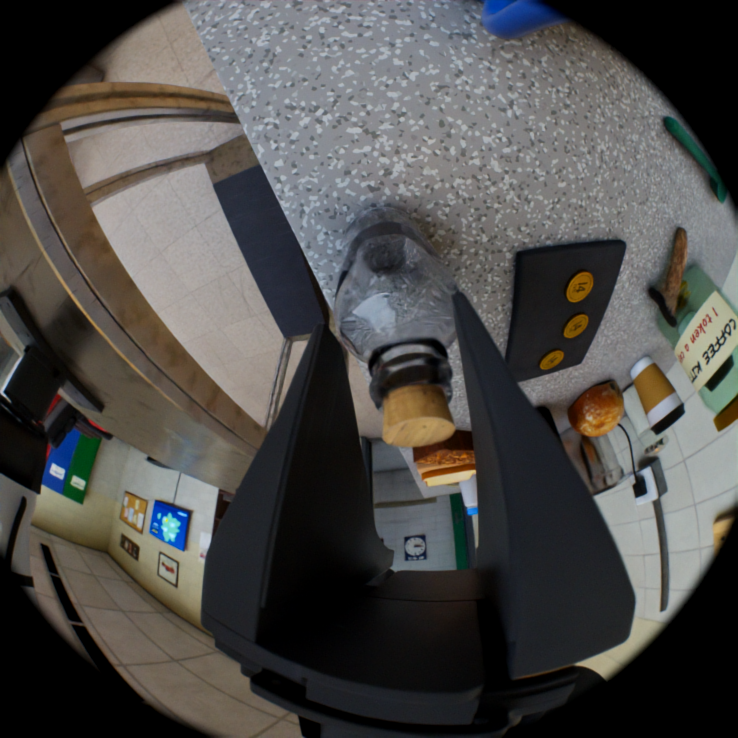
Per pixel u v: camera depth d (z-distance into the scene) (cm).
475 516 174.8
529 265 10.9
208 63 27.1
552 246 10.2
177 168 41.1
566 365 18.0
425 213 10.0
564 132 5.1
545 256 10.2
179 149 54.5
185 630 110.2
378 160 8.1
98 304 9.7
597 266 9.9
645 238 7.5
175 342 17.9
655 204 5.2
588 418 22.5
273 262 79.3
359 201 9.7
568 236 9.6
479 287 13.2
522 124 5.6
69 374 13.4
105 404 18.8
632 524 25.6
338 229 10.8
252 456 27.7
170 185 66.1
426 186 8.9
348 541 5.8
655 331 14.4
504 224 9.9
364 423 236.2
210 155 52.0
